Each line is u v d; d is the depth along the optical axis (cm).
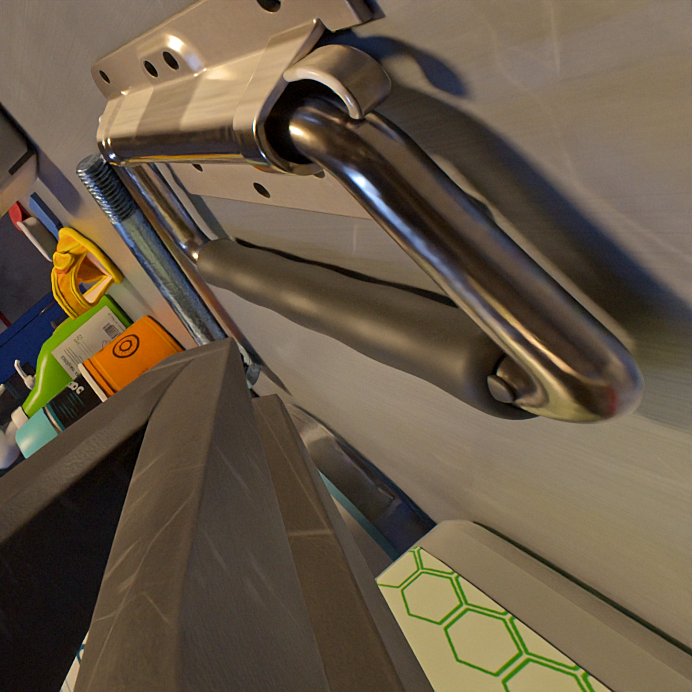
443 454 18.6
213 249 18.7
